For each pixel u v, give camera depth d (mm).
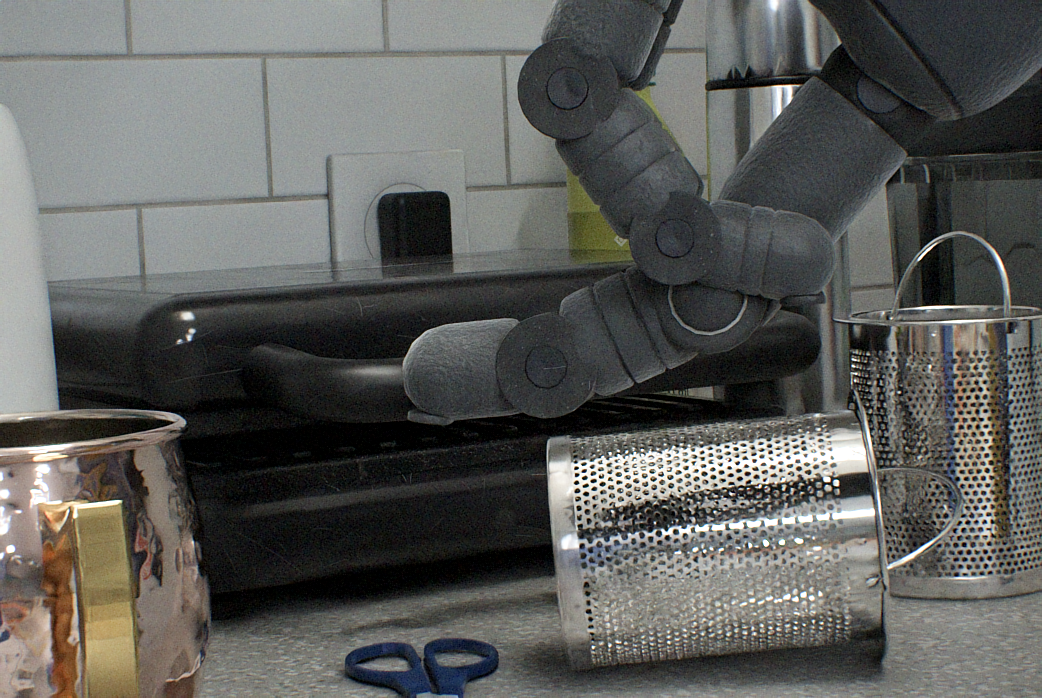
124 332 778
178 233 1112
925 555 766
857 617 654
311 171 1152
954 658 676
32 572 493
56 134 1075
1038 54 487
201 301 771
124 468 509
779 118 502
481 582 840
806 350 822
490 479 828
